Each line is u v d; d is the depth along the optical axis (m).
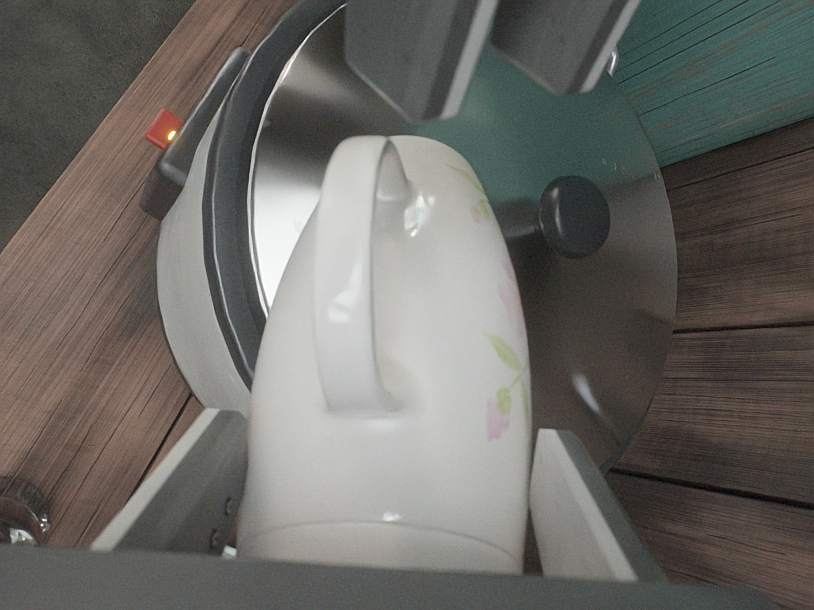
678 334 0.548
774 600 0.374
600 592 0.066
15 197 1.057
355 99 0.306
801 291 0.472
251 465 0.132
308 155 0.294
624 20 0.092
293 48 0.320
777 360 0.458
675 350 0.540
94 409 0.461
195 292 0.330
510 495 0.127
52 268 0.456
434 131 0.313
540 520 0.126
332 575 0.066
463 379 0.130
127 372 0.475
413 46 0.077
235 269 0.292
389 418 0.120
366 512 0.112
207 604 0.061
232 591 0.063
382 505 0.113
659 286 0.414
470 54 0.079
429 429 0.121
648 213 0.406
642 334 0.394
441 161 0.185
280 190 0.289
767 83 0.546
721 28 0.518
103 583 0.063
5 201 1.049
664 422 0.509
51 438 0.444
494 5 0.075
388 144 0.120
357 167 0.103
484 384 0.133
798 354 0.447
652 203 0.418
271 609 0.061
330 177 0.102
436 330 0.135
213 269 0.288
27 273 0.447
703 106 0.597
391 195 0.161
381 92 0.086
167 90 0.513
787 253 0.501
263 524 0.120
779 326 0.480
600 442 0.382
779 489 0.406
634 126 0.431
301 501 0.116
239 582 0.064
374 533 0.110
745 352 0.483
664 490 0.474
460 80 0.082
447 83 0.081
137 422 0.475
